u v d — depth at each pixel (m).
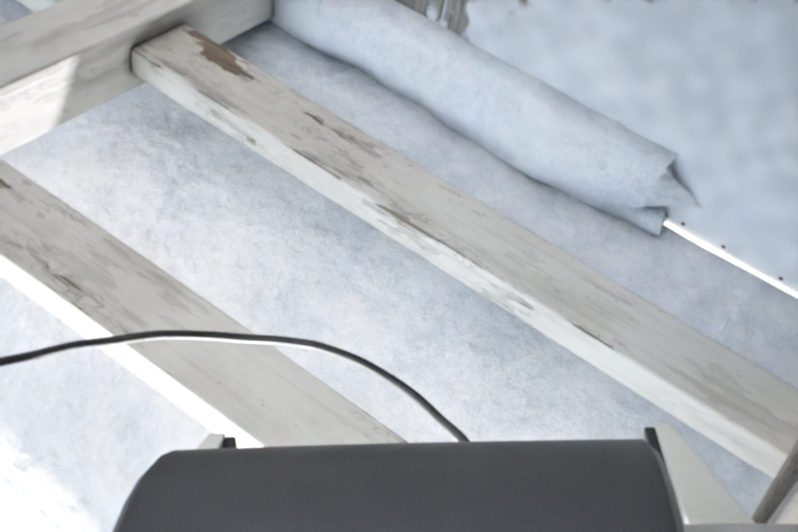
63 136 1.422
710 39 1.166
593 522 0.105
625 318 1.092
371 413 1.219
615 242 1.303
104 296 0.998
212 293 1.300
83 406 1.310
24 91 1.177
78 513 1.318
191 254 1.323
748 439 1.016
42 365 1.343
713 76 1.186
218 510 0.110
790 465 0.857
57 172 1.401
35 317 1.355
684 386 1.039
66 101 1.237
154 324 0.984
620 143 1.274
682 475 0.177
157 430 1.279
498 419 1.201
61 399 1.322
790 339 1.232
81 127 1.423
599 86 1.279
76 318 0.996
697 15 1.161
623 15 1.213
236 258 1.314
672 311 1.251
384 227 1.170
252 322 1.283
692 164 1.259
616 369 1.071
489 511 0.107
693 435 1.176
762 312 1.251
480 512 0.107
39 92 1.196
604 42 1.244
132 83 1.314
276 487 0.112
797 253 1.239
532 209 1.329
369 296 1.278
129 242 1.342
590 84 1.285
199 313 1.002
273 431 0.922
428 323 1.254
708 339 1.090
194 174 1.371
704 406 1.028
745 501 1.144
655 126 1.262
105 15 1.270
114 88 1.292
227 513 0.109
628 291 1.121
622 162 1.273
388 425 1.211
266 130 1.211
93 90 1.264
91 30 1.244
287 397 0.950
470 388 1.218
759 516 0.817
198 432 1.261
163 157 1.387
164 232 1.341
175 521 0.109
